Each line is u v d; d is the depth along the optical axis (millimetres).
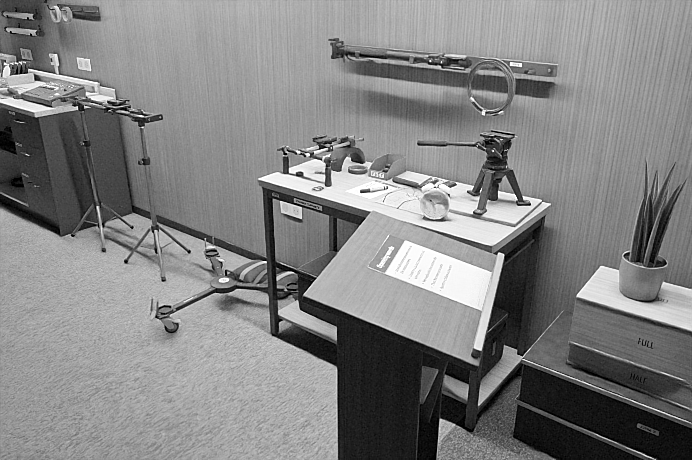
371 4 2870
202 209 4233
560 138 2501
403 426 1525
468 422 2537
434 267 1619
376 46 2925
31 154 4298
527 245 2566
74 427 2580
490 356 2678
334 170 2982
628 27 2218
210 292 3391
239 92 3630
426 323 1385
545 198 2622
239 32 3476
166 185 4422
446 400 2736
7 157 5113
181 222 4447
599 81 2338
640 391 2160
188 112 3997
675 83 2179
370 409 1539
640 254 2138
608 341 2164
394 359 1458
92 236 4398
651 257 2144
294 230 3699
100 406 2703
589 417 2260
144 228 4530
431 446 1982
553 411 2349
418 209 2510
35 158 4277
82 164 4382
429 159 2932
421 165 2972
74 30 4559
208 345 3135
